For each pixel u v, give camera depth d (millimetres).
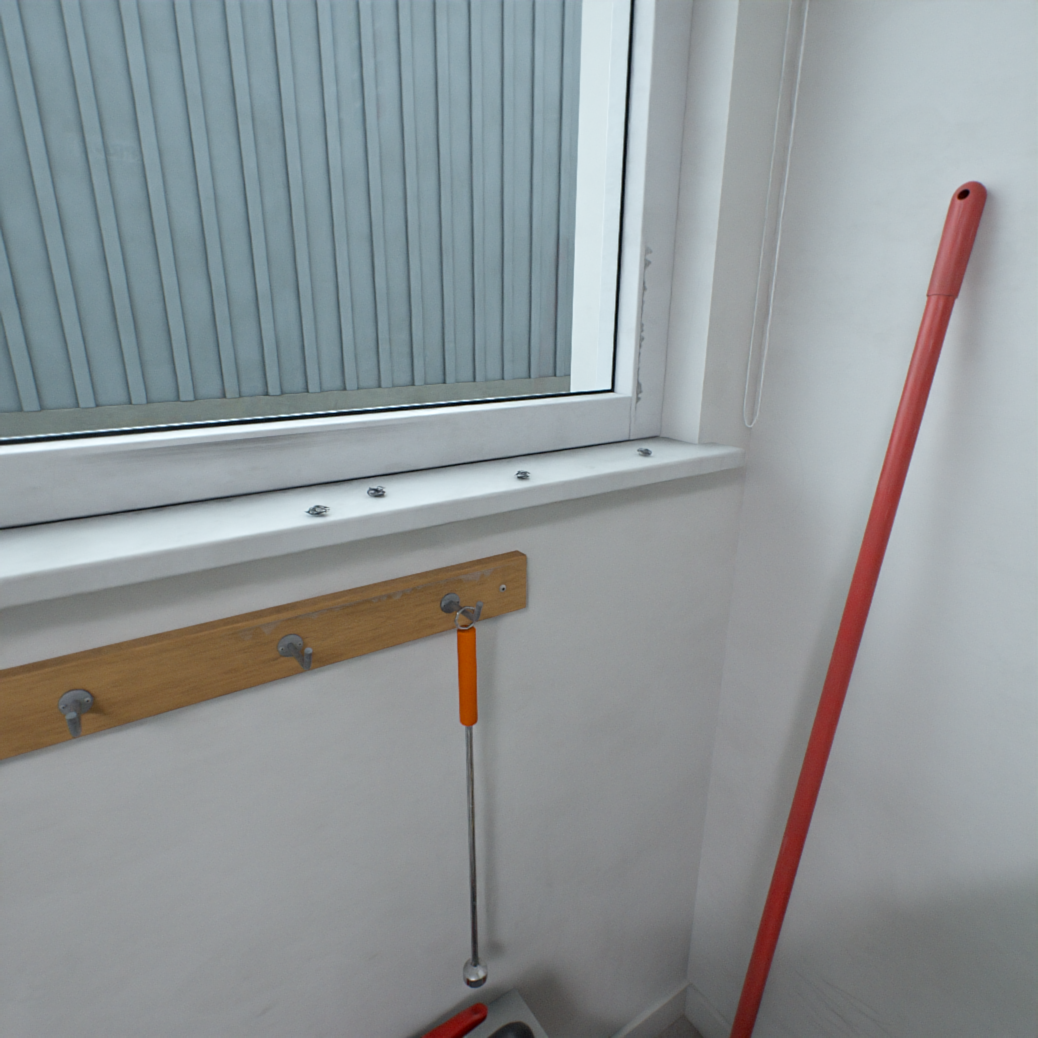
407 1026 779
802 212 739
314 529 500
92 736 498
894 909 790
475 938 724
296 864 631
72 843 510
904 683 733
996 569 638
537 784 795
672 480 785
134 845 538
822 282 733
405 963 749
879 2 639
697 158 724
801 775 730
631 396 796
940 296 606
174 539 463
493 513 590
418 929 747
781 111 725
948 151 612
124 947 556
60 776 493
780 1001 970
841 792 824
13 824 483
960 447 646
